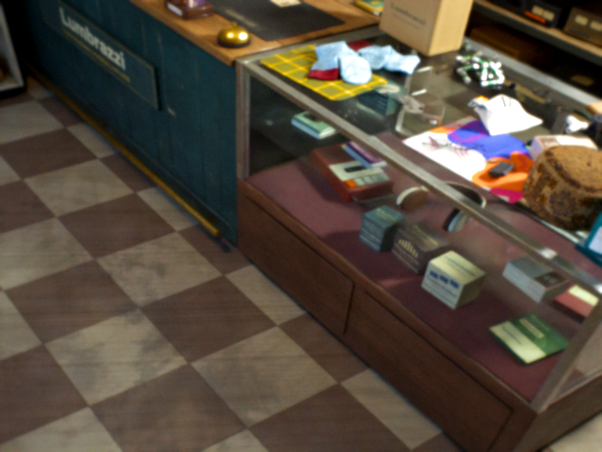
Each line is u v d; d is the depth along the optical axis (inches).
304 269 85.34
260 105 82.46
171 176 105.98
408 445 79.74
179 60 86.63
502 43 132.64
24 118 126.88
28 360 86.29
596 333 54.12
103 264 99.52
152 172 105.89
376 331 78.75
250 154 87.41
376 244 78.03
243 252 97.83
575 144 61.50
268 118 84.69
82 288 95.83
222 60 76.50
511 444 68.90
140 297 95.06
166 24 82.69
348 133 65.70
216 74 81.16
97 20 100.70
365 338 81.53
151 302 94.49
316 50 74.96
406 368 77.43
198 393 83.77
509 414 66.54
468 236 81.40
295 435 80.05
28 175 114.28
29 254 100.37
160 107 97.63
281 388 84.87
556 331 70.11
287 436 79.91
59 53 120.43
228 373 86.18
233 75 77.48
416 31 76.74
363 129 96.15
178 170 103.65
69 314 92.21
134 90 101.08
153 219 107.40
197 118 90.36
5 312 91.97
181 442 78.71
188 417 81.20
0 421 79.68
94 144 121.71
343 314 82.96
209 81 83.21
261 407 82.69
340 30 81.05
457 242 80.52
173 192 102.46
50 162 117.21
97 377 84.85
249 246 94.78
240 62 74.79
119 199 110.68
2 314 91.68
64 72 123.11
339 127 66.36
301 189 86.69
